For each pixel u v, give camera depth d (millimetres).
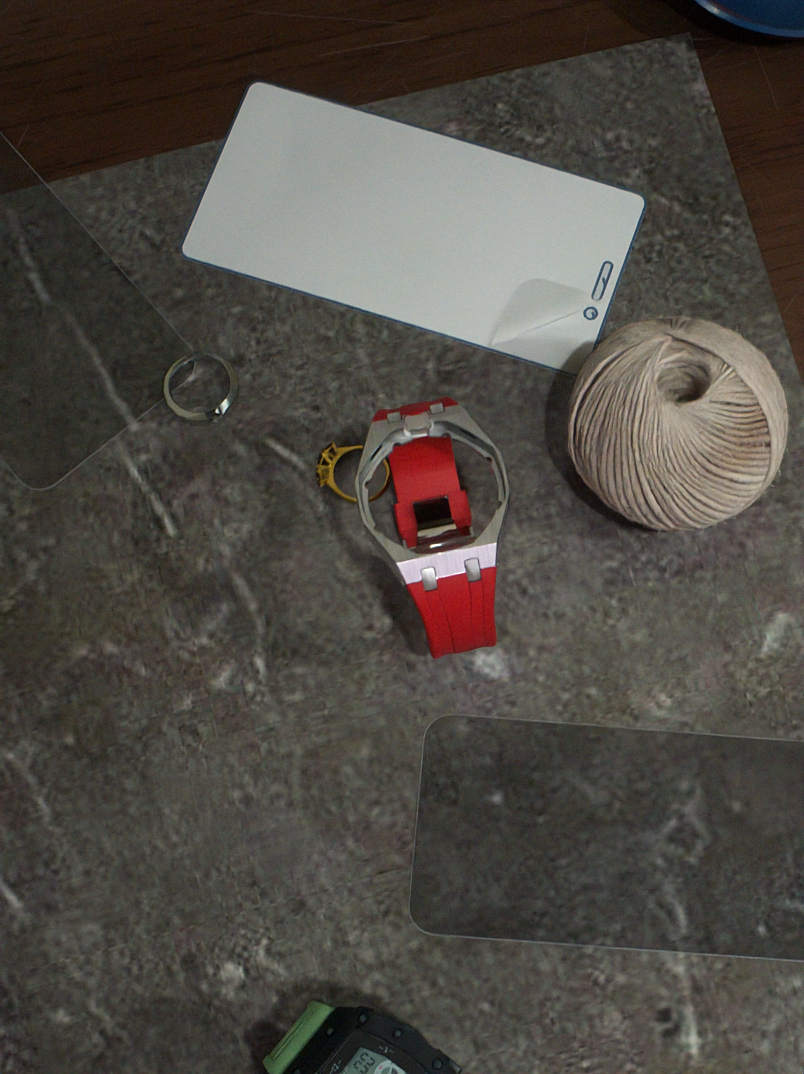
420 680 709
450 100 744
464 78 746
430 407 662
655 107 750
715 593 723
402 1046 629
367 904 696
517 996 695
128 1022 683
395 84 744
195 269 725
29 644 699
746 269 743
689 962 702
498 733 708
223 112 736
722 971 703
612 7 756
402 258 732
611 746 711
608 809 707
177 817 695
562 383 730
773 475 698
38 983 682
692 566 724
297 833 697
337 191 734
